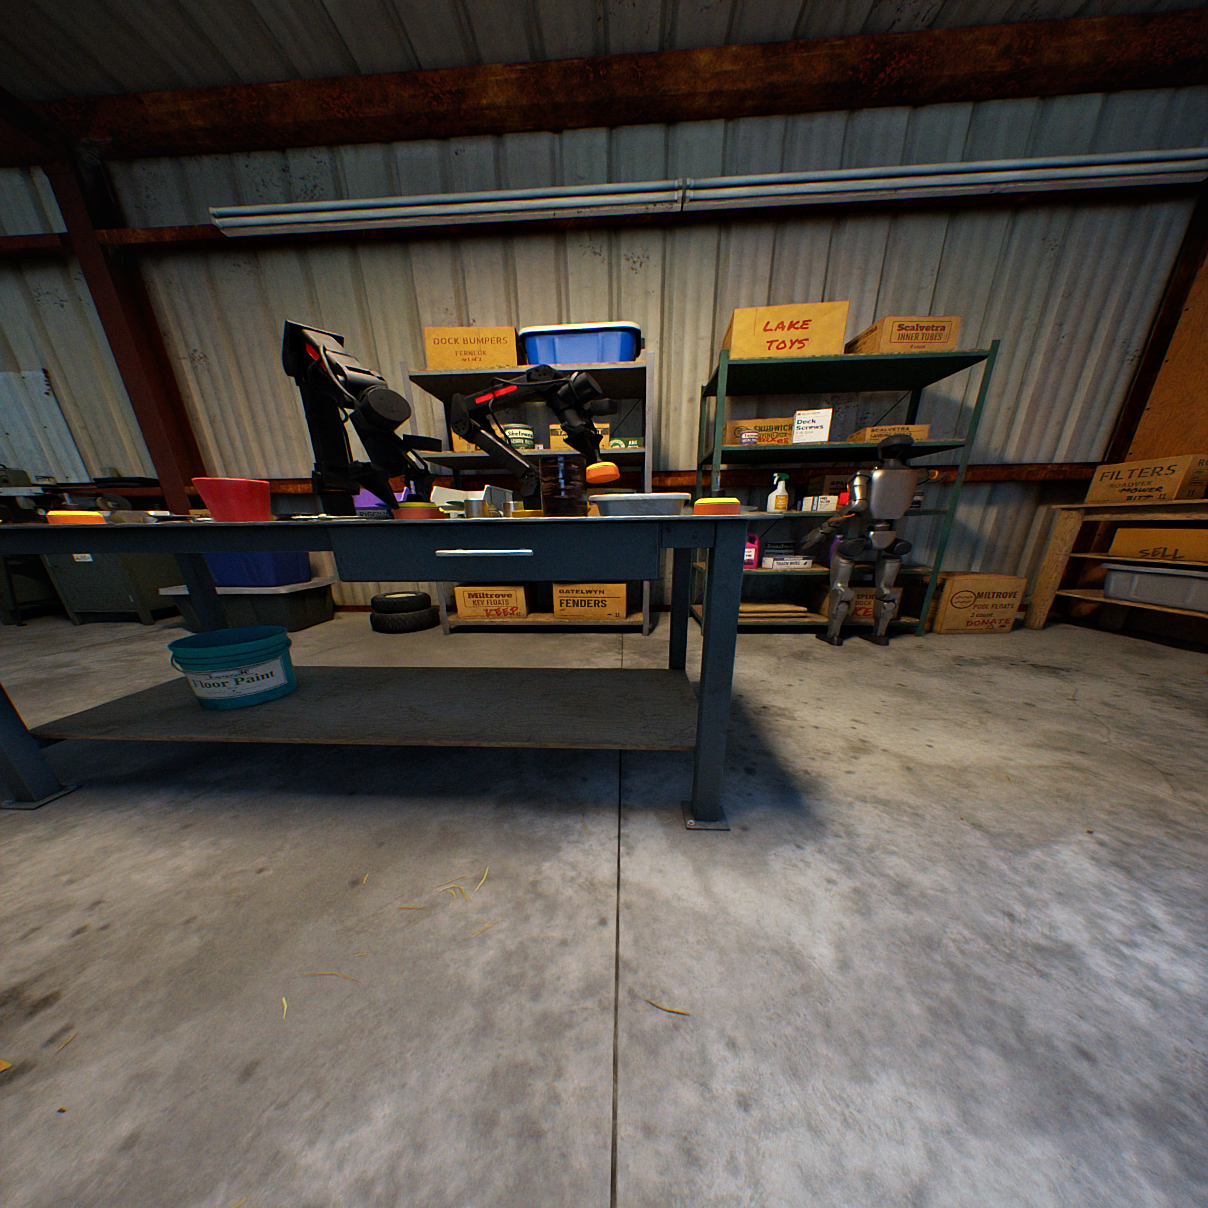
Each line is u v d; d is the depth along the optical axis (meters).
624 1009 0.548
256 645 1.083
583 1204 0.391
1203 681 1.621
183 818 0.923
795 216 2.263
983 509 2.725
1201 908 0.679
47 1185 0.407
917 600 2.482
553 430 2.087
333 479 0.854
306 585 2.589
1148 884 0.725
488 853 0.813
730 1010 0.545
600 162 2.231
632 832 0.864
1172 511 1.833
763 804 0.944
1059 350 2.407
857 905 0.693
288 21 1.849
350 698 1.149
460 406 0.990
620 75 2.003
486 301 2.476
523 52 1.970
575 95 2.036
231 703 1.086
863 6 1.815
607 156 2.227
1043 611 2.372
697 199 2.072
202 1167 0.417
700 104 2.067
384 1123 0.446
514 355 2.033
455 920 0.675
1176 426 2.174
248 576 2.492
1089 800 0.944
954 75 1.948
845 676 1.722
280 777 1.071
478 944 0.636
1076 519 2.195
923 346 1.921
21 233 2.492
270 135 2.201
